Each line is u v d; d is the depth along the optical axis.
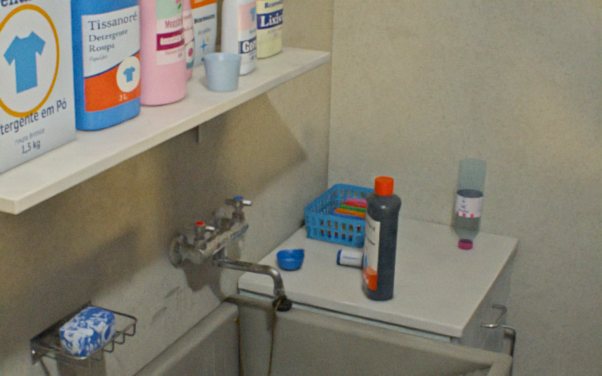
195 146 1.827
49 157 1.176
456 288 2.042
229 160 1.964
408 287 2.043
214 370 1.945
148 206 1.706
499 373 1.759
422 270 2.125
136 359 1.750
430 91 2.296
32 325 1.448
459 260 2.180
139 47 1.331
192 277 1.899
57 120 1.202
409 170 2.380
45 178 1.104
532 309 2.349
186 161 1.805
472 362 1.821
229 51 1.583
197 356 1.867
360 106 2.384
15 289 1.397
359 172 2.439
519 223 2.299
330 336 1.939
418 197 2.391
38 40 1.140
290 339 1.983
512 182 2.276
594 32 2.090
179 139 1.768
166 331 1.837
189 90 1.499
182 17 1.419
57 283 1.492
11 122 1.117
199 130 1.815
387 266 1.952
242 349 2.043
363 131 2.401
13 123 1.121
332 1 2.321
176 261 1.806
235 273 2.075
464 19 2.208
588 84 2.130
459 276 2.099
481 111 2.257
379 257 1.943
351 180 2.455
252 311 2.002
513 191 2.282
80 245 1.534
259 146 2.082
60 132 1.213
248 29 1.582
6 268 1.371
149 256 1.737
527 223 2.290
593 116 2.147
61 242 1.486
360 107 2.385
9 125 1.114
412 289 2.034
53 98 1.187
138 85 1.342
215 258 1.870
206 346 1.895
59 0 1.166
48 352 1.496
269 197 2.172
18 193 1.055
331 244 2.251
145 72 1.386
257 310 1.997
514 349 2.402
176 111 1.384
